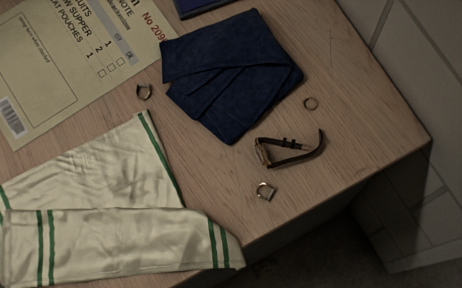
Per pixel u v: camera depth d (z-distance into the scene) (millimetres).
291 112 830
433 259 1071
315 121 824
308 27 865
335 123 821
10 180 830
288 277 1483
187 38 855
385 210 1209
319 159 808
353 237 1500
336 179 799
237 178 809
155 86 856
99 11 895
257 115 815
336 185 796
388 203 1163
